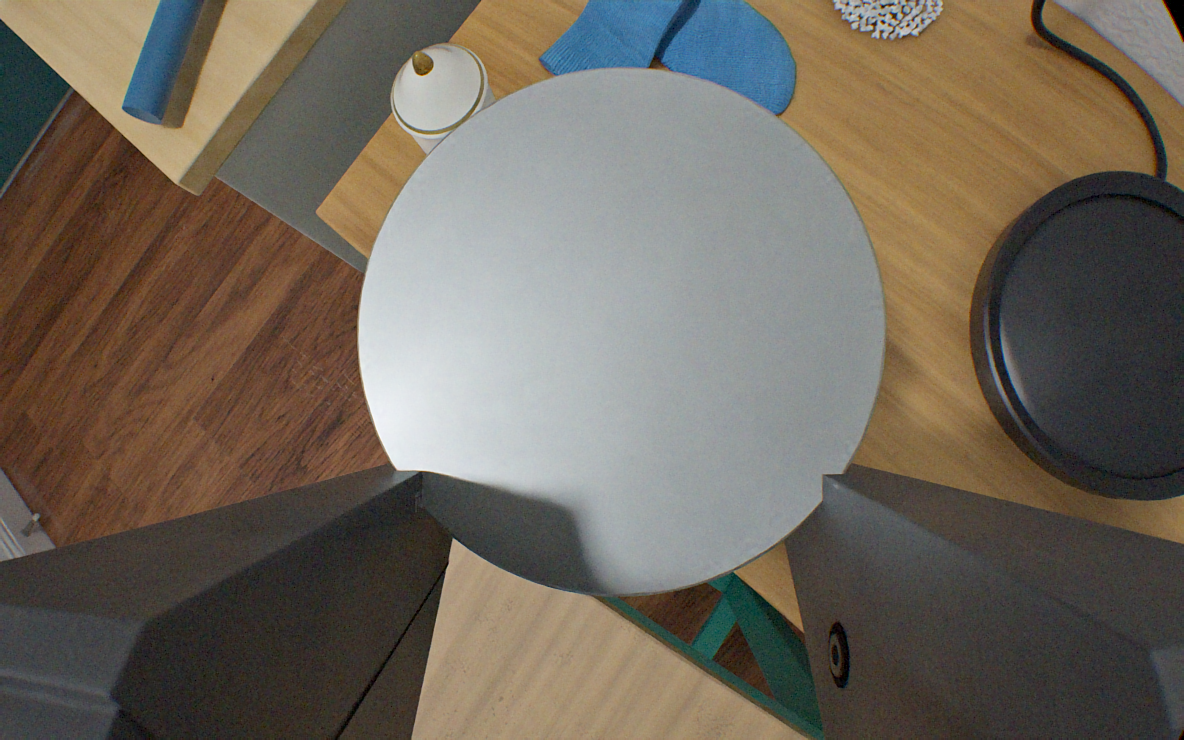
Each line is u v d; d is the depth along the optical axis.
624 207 0.101
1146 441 0.316
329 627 0.071
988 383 0.346
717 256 0.098
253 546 0.062
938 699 0.056
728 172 0.098
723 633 1.054
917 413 0.367
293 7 0.492
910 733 0.062
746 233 0.097
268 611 0.059
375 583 0.086
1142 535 0.051
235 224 1.574
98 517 1.582
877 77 0.391
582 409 0.102
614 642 0.369
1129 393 0.321
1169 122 0.336
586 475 0.101
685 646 0.397
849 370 0.093
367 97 0.620
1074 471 0.321
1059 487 0.340
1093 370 0.328
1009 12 0.371
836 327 0.094
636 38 0.419
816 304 0.095
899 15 0.385
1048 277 0.340
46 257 1.726
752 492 0.096
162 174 1.644
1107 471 0.322
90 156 1.723
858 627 0.078
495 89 0.460
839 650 0.083
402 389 0.109
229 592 0.053
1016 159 0.364
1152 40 0.321
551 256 0.104
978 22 0.377
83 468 1.611
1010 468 0.349
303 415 1.458
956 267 0.368
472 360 0.106
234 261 1.553
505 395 0.105
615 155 0.102
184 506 1.517
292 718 0.062
